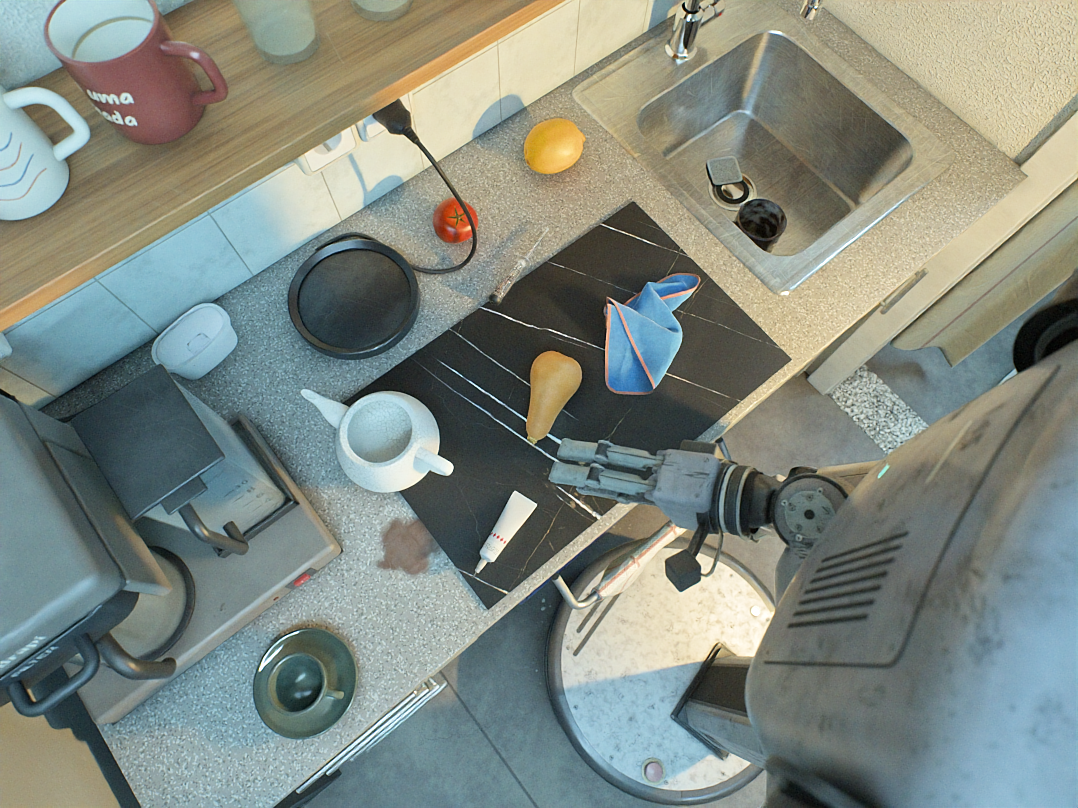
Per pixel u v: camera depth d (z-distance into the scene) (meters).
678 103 1.196
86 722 0.828
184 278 0.921
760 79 1.278
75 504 0.586
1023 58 1.020
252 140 0.604
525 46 1.013
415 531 0.889
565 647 1.450
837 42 1.190
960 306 1.679
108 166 0.591
